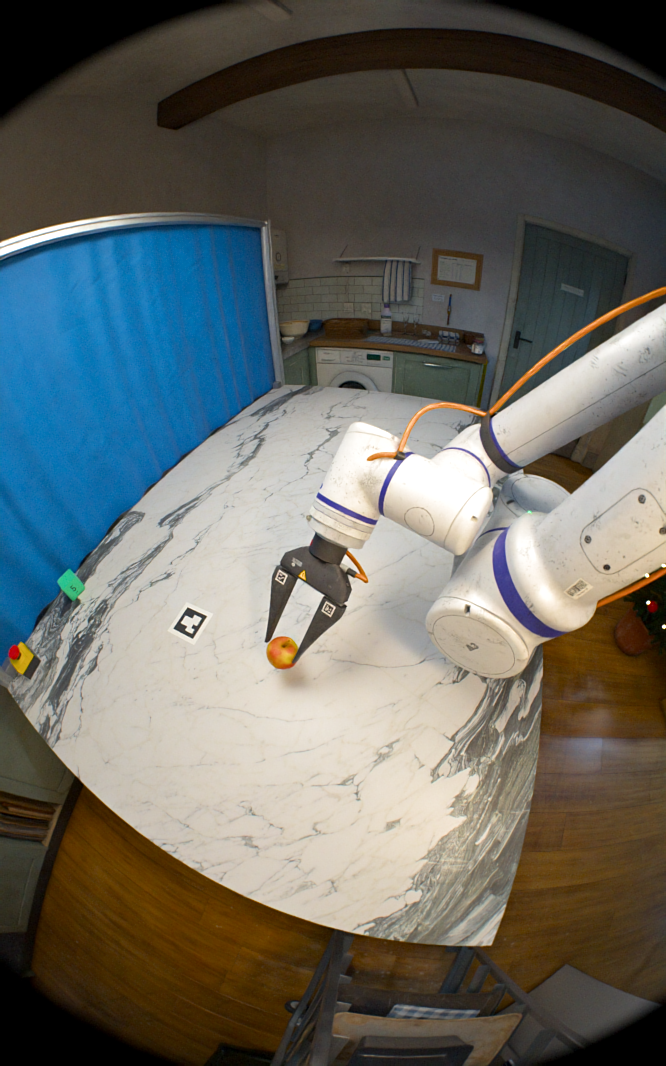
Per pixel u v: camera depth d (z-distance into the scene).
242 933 0.494
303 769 0.456
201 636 0.631
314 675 0.582
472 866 0.318
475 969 0.347
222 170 1.043
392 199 1.483
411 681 0.572
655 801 0.700
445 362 1.922
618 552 0.219
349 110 0.776
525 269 1.621
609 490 0.220
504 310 1.930
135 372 0.798
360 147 1.141
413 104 0.627
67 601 0.664
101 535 0.832
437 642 0.449
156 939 0.358
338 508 0.430
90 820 0.697
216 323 1.067
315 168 1.338
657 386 0.216
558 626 0.294
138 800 0.368
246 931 0.505
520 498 0.486
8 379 0.381
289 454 1.127
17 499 0.504
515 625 0.330
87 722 0.454
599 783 0.863
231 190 1.238
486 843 0.345
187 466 1.102
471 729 0.499
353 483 0.422
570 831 0.744
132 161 0.505
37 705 0.444
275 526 0.866
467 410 0.423
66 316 0.468
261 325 1.358
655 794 0.725
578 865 0.616
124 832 0.713
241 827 0.371
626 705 1.092
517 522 0.344
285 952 0.451
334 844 0.362
